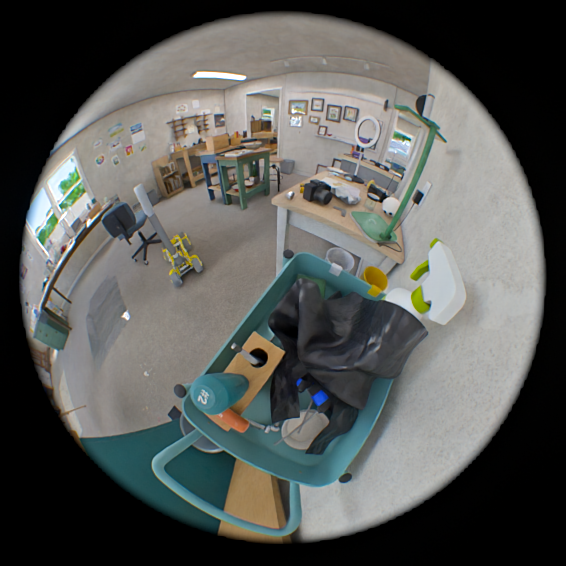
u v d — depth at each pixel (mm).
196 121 1750
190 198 2131
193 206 1942
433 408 75
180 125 1560
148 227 1683
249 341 179
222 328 980
